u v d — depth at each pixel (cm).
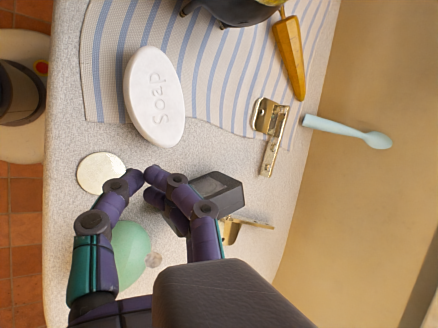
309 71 34.3
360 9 37.4
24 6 73.8
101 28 18.7
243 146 30.6
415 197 30.2
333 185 40.5
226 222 31.4
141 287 27.0
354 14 38.3
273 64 30.0
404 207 31.2
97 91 19.7
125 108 21.3
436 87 28.7
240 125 29.3
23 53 58.8
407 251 30.5
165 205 11.6
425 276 28.6
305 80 34.2
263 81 29.7
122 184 10.7
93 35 18.5
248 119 29.6
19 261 90.8
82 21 17.9
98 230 8.4
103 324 5.5
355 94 37.8
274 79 30.7
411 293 29.7
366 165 35.9
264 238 37.9
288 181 37.8
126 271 19.0
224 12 17.1
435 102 28.7
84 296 6.7
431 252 28.3
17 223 87.6
